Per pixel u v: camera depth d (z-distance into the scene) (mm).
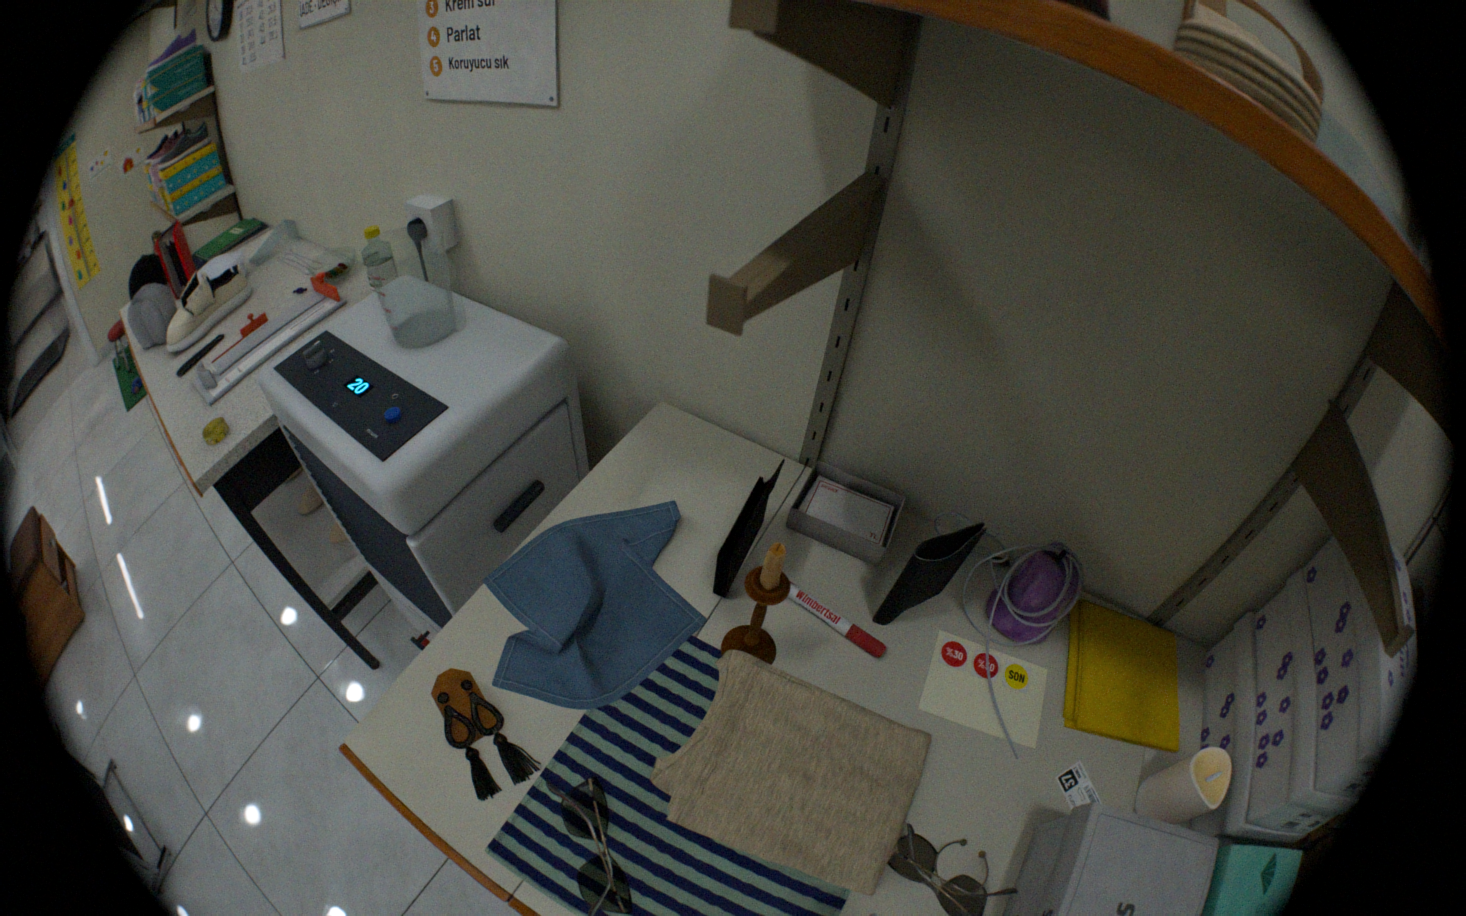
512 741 483
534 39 559
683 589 626
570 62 568
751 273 322
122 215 1798
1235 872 262
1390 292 222
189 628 1150
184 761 861
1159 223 376
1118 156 365
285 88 869
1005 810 452
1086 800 449
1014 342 528
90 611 1025
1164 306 415
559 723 503
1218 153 305
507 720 498
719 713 520
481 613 578
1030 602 558
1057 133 384
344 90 782
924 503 722
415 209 809
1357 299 267
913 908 386
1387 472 302
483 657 542
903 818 436
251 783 906
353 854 871
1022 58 359
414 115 741
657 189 632
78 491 1348
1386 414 283
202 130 1132
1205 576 525
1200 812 345
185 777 829
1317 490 328
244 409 749
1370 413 301
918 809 459
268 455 785
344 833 902
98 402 1751
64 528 1194
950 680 560
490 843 406
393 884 848
